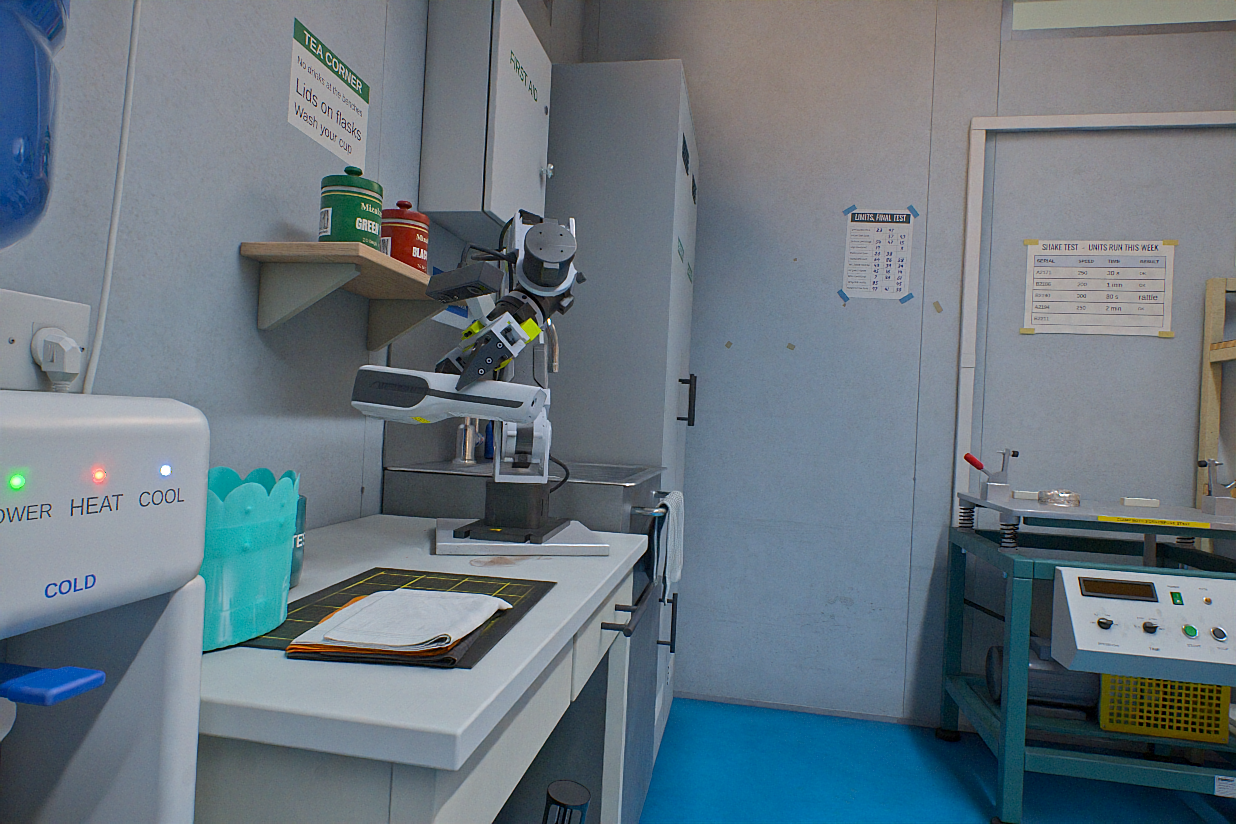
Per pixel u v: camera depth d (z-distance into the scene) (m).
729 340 2.563
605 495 1.282
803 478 2.510
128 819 0.414
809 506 2.505
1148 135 2.329
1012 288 2.397
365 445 1.301
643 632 1.510
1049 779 2.089
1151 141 2.328
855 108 2.496
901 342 2.458
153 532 0.385
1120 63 2.347
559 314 1.876
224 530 0.553
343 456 1.232
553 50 2.314
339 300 1.198
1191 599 1.655
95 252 0.754
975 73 2.427
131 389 0.806
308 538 1.058
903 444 2.452
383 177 1.318
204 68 0.887
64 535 0.334
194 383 0.896
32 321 0.654
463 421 1.606
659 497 1.702
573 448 1.864
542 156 1.738
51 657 0.425
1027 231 2.391
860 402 2.479
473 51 1.435
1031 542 2.288
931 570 2.430
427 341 1.508
